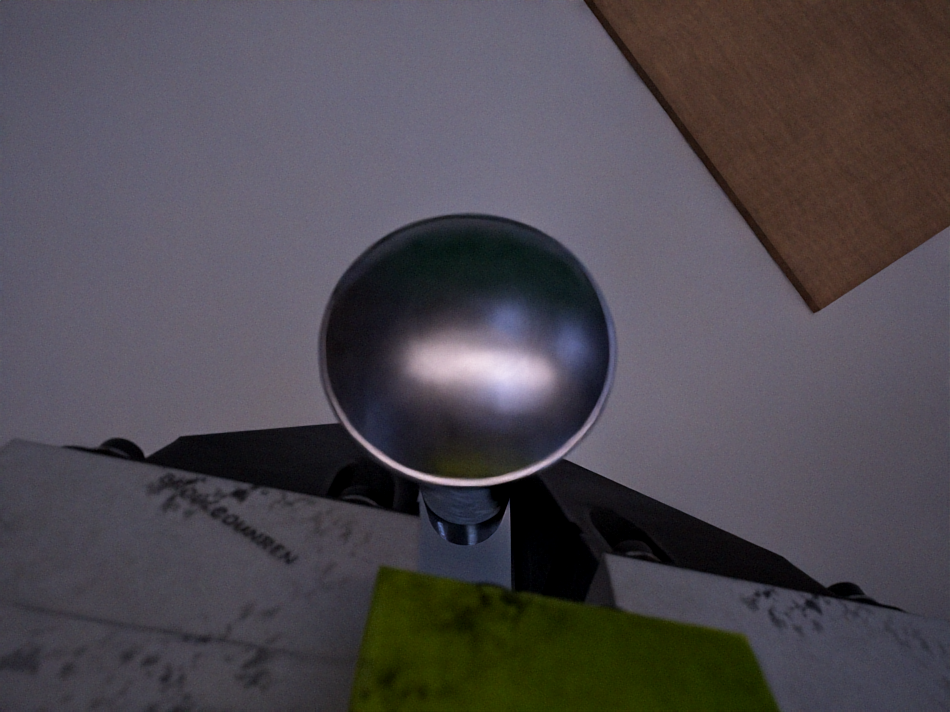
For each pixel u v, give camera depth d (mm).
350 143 223
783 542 203
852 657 69
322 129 223
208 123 221
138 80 223
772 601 74
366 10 234
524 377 58
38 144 216
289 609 59
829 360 217
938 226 225
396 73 230
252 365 205
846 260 220
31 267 207
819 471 208
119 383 201
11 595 54
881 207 225
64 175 214
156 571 59
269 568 62
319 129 223
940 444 213
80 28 226
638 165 228
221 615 57
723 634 52
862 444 211
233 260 211
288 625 57
